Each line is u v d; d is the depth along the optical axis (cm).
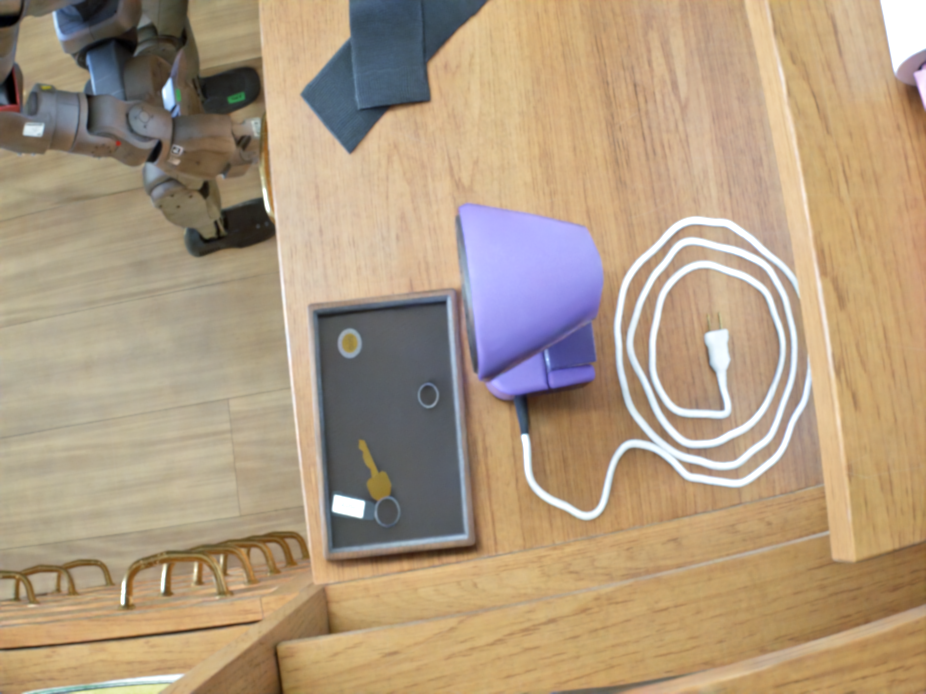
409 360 97.4
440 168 100.3
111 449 185.8
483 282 70.9
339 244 99.3
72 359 187.5
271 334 188.8
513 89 101.3
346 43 100.7
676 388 98.4
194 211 162.4
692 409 98.3
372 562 96.1
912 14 35.8
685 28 102.5
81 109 103.2
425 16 101.1
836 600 61.5
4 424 185.8
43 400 186.5
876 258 38.6
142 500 185.0
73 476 185.1
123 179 191.4
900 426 37.9
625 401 97.9
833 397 38.2
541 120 101.0
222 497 185.4
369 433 96.6
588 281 71.8
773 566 61.7
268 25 101.6
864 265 38.6
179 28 155.1
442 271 99.2
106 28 116.1
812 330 39.7
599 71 101.7
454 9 101.3
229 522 184.9
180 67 116.4
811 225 38.7
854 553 37.4
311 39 101.5
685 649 61.1
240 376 187.8
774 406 98.5
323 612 88.8
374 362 97.3
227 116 114.8
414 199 99.9
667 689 30.4
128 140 107.5
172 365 187.8
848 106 39.3
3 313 188.1
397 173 100.1
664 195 100.5
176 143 111.6
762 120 101.6
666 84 101.8
